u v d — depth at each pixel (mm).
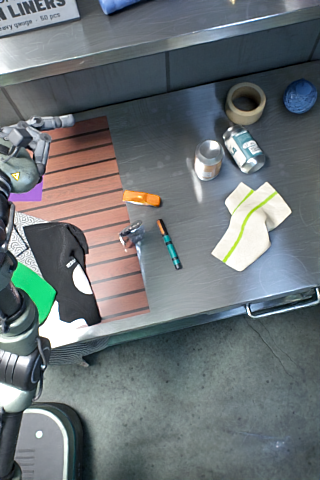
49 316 1029
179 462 1720
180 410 1769
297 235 1067
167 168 1121
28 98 1086
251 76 1185
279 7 699
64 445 1506
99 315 1021
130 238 1003
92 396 1792
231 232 1071
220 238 1070
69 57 684
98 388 1799
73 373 1817
